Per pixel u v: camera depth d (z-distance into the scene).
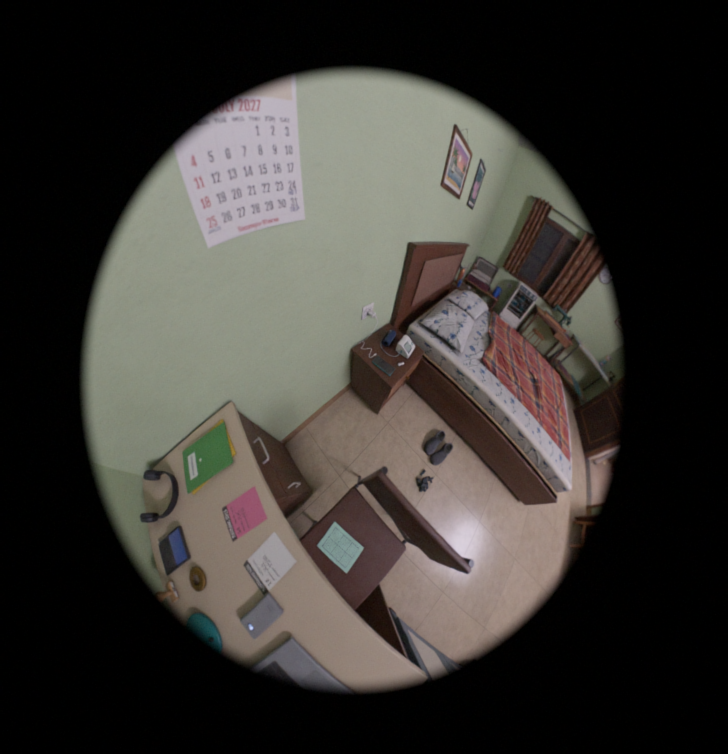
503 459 0.917
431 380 1.232
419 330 1.175
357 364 1.113
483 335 1.261
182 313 0.271
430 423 1.330
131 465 0.258
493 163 0.700
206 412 0.480
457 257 1.351
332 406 1.366
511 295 2.083
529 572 0.531
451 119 0.287
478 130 0.370
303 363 0.788
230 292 0.348
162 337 0.251
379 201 0.478
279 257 0.395
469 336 1.215
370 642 0.185
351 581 0.445
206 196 0.170
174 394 0.343
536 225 1.183
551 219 0.982
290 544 0.323
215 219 0.213
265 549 0.303
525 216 1.288
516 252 1.716
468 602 0.537
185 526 0.275
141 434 0.275
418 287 1.090
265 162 0.200
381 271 0.783
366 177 0.377
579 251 0.816
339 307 0.735
